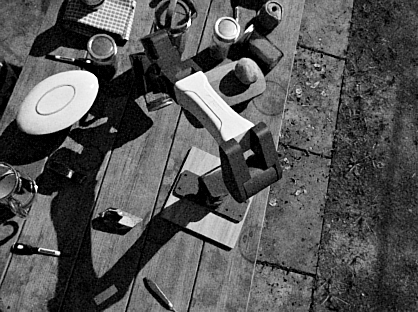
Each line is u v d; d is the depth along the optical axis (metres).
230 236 1.040
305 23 2.228
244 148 0.687
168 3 0.940
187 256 1.021
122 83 1.117
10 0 1.956
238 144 0.633
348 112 2.124
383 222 1.990
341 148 2.061
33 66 1.085
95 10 1.088
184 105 0.758
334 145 2.057
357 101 2.153
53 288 0.947
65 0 1.155
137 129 1.089
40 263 0.957
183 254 1.020
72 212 1.001
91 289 0.961
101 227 1.003
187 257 1.020
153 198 1.046
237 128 0.657
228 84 1.102
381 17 2.336
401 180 2.069
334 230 1.934
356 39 2.263
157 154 1.080
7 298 0.925
